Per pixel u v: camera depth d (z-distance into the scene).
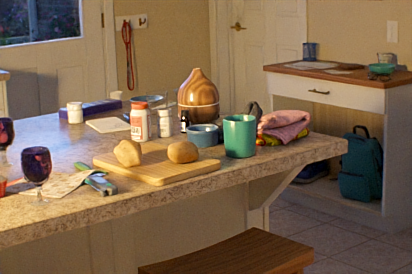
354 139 3.835
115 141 2.105
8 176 1.802
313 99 3.905
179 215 2.108
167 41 4.854
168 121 2.118
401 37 3.805
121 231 1.985
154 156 1.865
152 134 2.169
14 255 1.807
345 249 3.595
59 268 1.893
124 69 4.689
